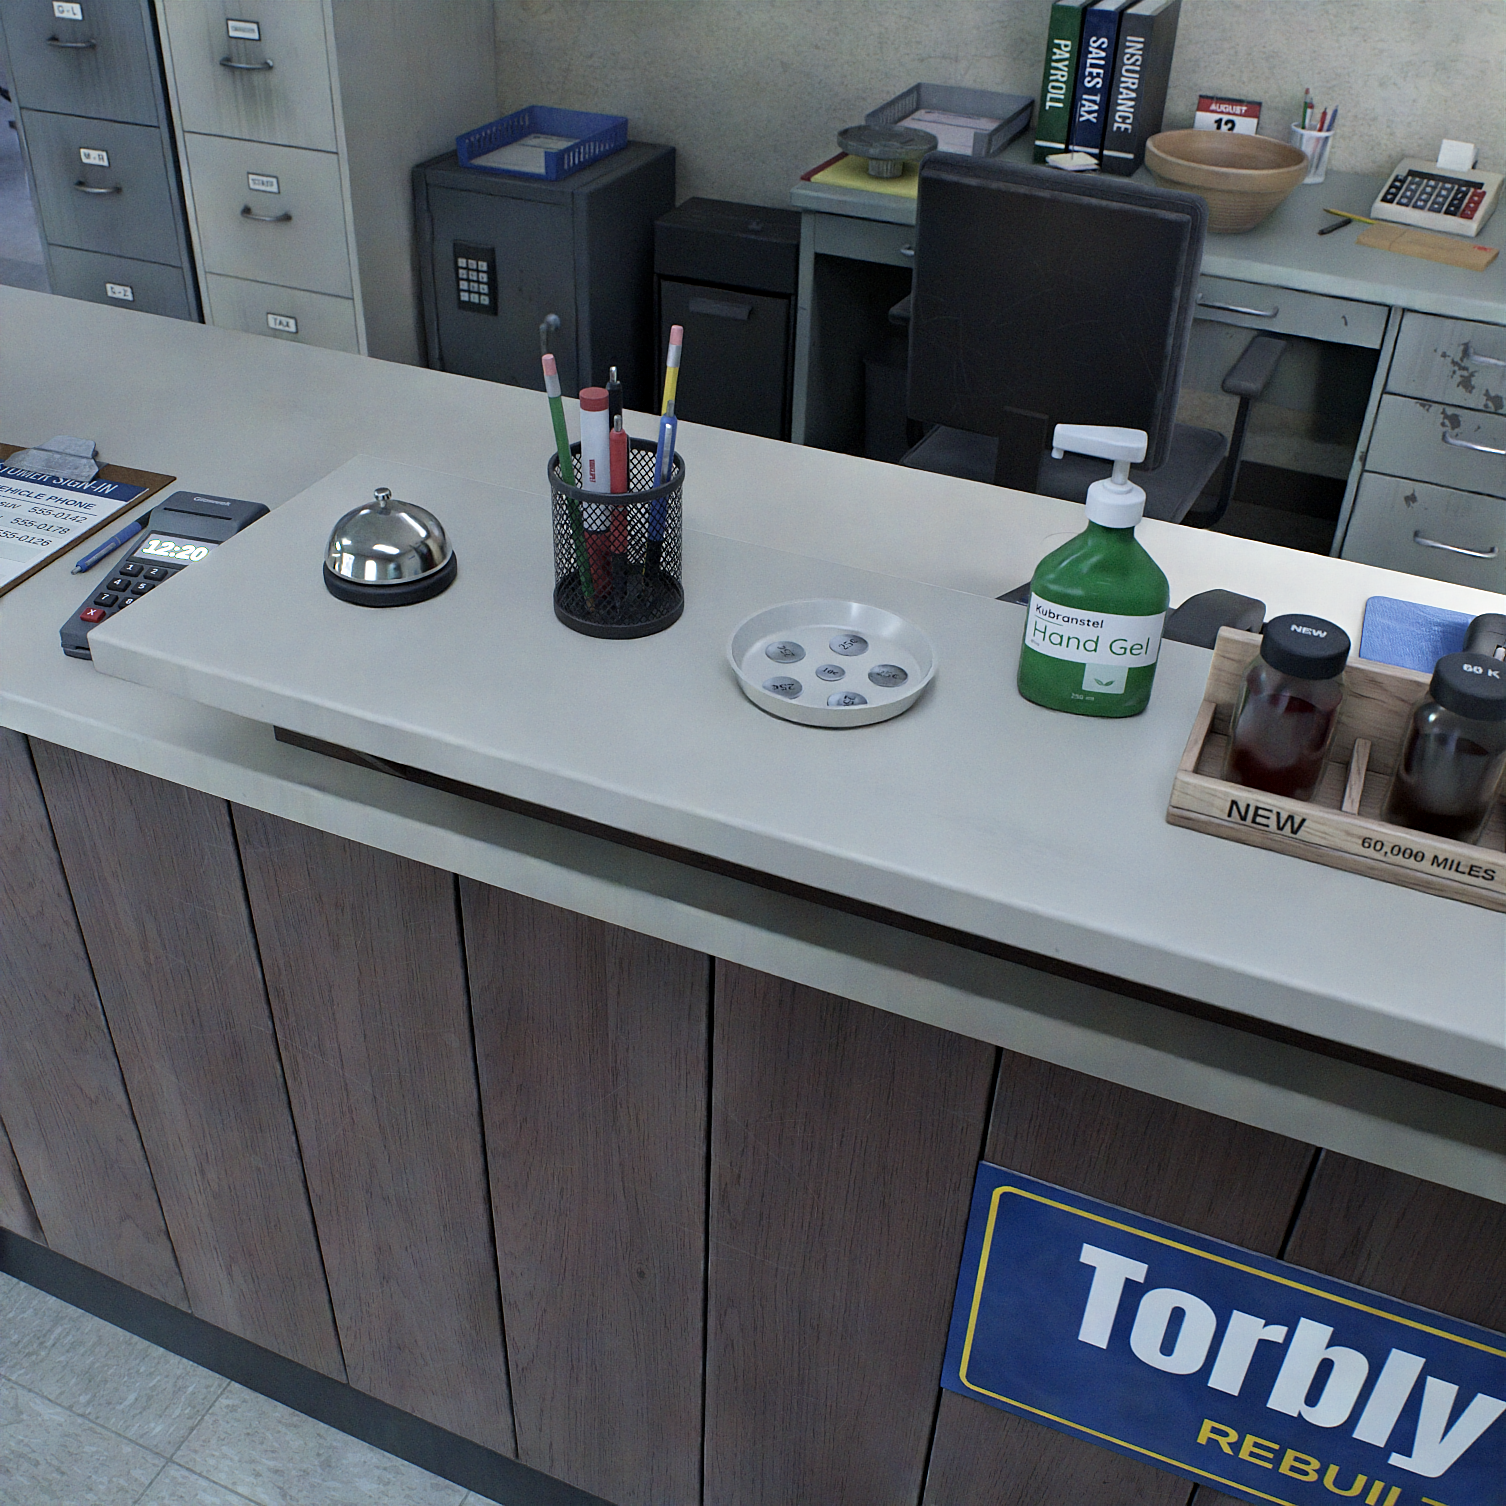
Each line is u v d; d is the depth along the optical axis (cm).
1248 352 253.6
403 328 371.0
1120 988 95.5
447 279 362.4
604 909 104.4
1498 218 294.2
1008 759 88.7
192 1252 161.2
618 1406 143.3
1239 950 76.3
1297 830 81.2
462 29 361.3
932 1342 119.9
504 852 105.5
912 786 86.4
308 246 351.3
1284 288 267.9
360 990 125.3
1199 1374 109.4
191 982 134.6
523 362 366.2
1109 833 83.5
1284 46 309.3
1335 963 75.8
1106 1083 99.1
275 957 127.6
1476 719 76.6
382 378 169.7
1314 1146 95.1
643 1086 117.4
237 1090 140.8
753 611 101.1
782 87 353.9
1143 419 235.8
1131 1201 103.6
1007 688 94.7
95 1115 154.1
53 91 356.6
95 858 130.6
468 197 349.0
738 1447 138.9
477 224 351.7
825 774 87.0
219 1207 153.7
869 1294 119.9
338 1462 166.6
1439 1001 73.8
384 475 115.4
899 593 103.6
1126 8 296.6
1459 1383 100.1
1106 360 233.1
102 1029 144.8
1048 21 324.4
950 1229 112.2
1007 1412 120.9
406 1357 154.6
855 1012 104.6
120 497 144.4
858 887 82.3
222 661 94.4
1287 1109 90.4
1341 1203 96.6
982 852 81.9
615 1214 127.5
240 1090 140.6
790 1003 106.6
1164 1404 112.5
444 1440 160.6
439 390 167.5
